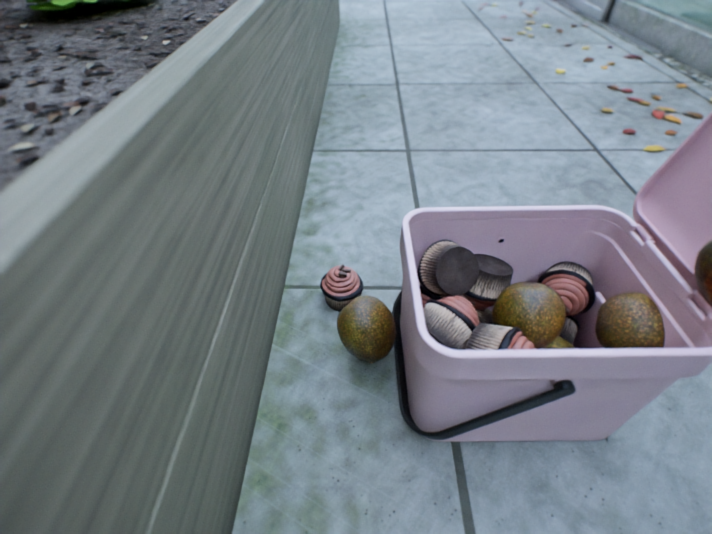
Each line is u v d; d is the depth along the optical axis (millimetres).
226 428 357
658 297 376
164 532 247
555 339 443
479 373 311
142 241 220
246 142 411
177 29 512
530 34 1654
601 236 451
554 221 446
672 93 1169
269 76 508
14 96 343
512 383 335
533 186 811
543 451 426
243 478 409
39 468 151
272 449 432
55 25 540
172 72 282
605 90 1194
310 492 400
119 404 200
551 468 413
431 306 398
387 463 419
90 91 349
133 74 382
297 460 423
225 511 356
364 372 500
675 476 405
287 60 623
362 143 965
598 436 419
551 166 870
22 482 144
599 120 1037
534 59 1426
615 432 439
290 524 380
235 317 380
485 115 1074
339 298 544
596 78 1271
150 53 433
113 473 196
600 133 981
